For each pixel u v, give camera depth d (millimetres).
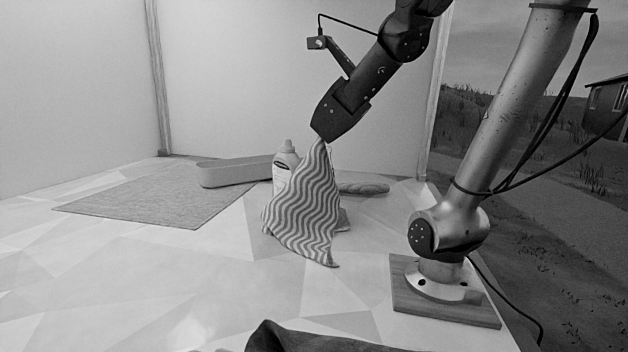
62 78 855
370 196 895
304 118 1152
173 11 1134
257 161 1052
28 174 794
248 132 1218
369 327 393
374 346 307
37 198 763
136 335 363
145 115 1180
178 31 1153
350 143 1143
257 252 560
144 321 385
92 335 360
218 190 873
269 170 986
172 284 459
